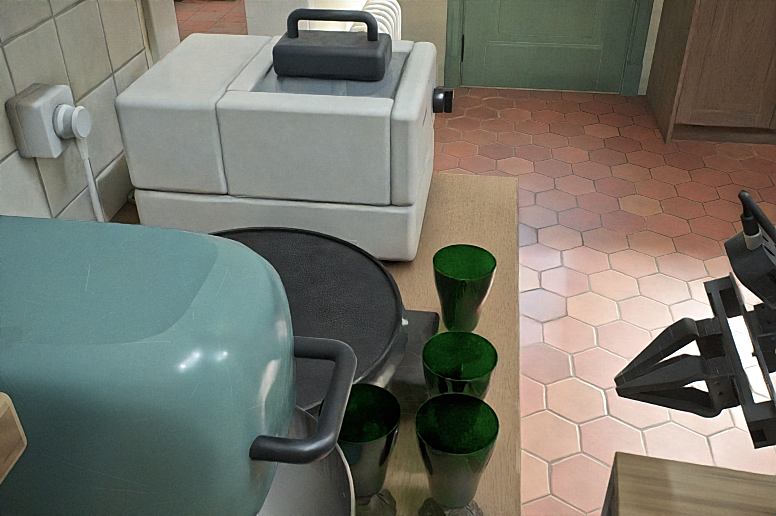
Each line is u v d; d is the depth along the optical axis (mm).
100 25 990
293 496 523
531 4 3680
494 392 763
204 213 936
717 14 3025
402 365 709
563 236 2705
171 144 888
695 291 2423
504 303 888
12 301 316
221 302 322
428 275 937
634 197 2945
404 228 909
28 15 836
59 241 356
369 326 726
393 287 778
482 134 3447
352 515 412
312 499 510
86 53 961
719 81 3165
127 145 897
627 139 3396
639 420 1950
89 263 340
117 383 288
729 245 534
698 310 2339
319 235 861
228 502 327
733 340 580
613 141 3379
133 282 328
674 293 2414
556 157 3245
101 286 325
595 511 1714
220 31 4781
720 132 3346
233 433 309
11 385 290
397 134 842
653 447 1873
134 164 910
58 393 289
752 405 531
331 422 332
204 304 317
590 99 3799
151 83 902
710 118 3256
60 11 897
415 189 884
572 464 1829
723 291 624
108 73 1020
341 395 347
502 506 646
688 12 3103
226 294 327
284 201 913
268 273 355
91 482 312
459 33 3786
